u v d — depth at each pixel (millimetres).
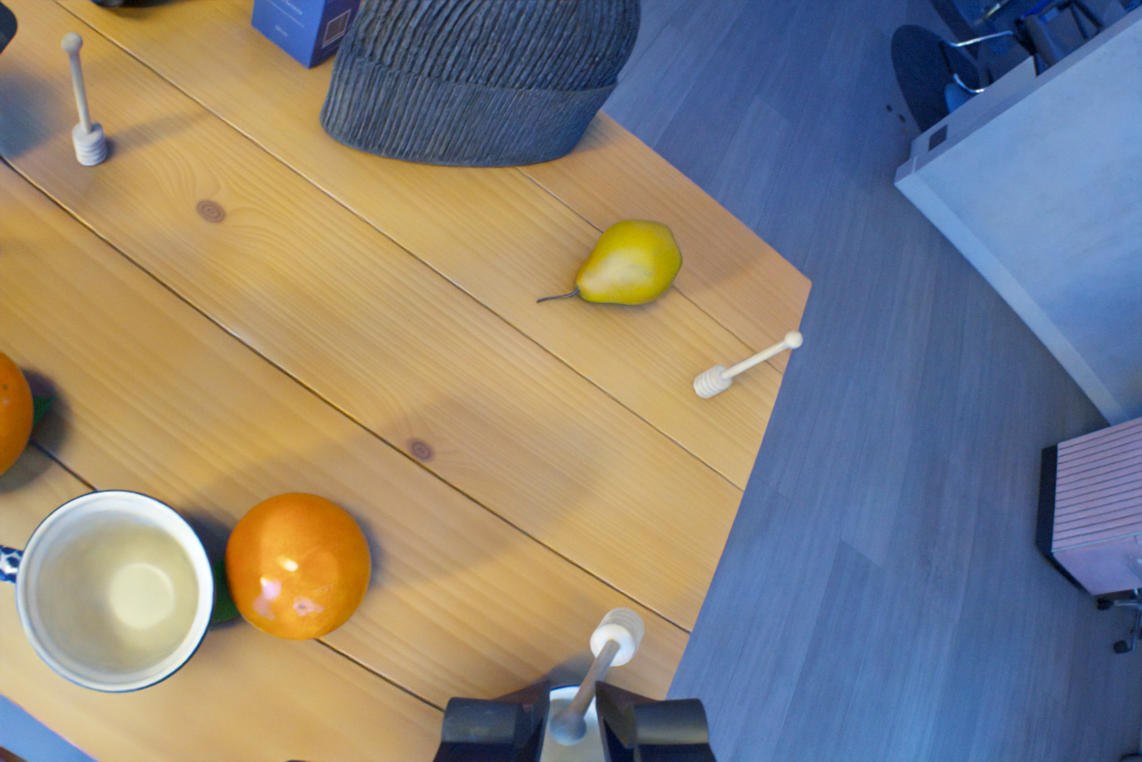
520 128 493
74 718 290
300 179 453
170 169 411
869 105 2449
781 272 645
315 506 322
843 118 2309
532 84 452
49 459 327
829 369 1796
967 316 2254
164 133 417
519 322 494
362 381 428
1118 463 1884
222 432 378
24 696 281
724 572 1429
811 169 2086
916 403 1936
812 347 1792
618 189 583
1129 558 1749
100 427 346
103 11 420
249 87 457
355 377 427
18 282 345
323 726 348
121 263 379
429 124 462
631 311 544
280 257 429
